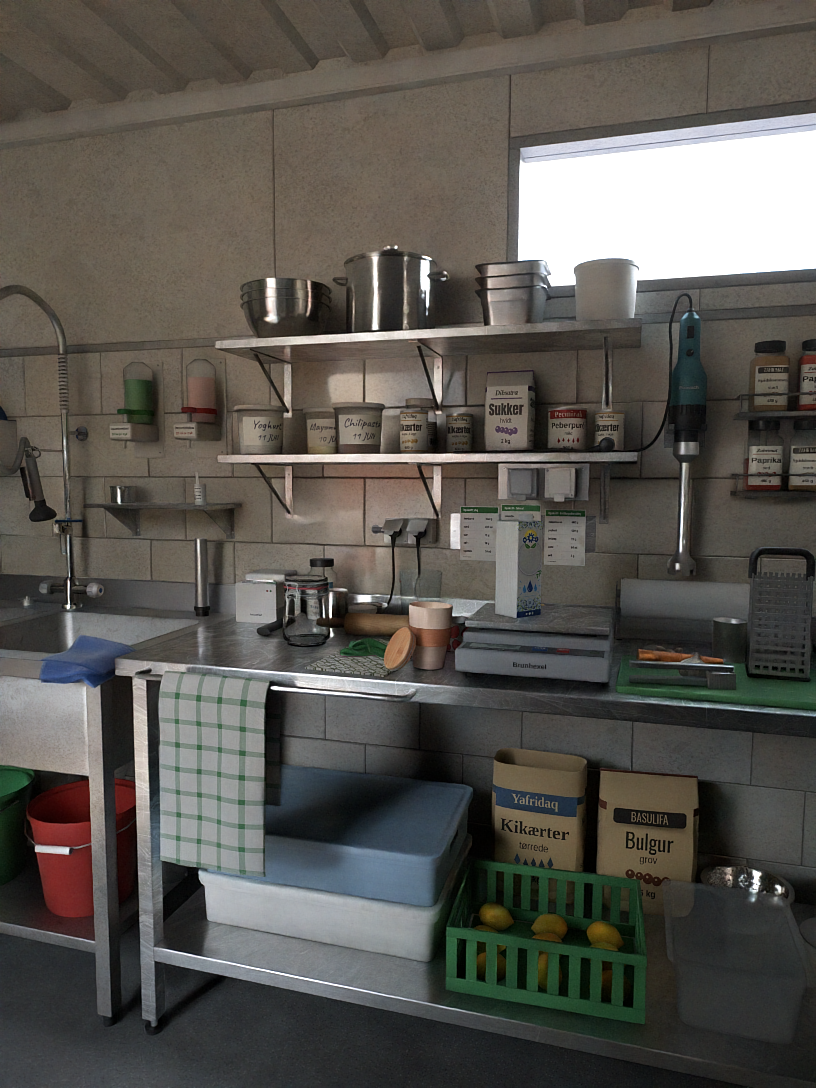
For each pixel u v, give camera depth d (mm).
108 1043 1751
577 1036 1485
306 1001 1894
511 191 2031
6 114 2428
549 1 1879
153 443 2404
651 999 1584
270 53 2074
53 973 1998
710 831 2030
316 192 2189
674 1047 1451
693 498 1972
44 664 1715
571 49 1921
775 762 1969
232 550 2366
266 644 1828
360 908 1718
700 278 1918
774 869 1993
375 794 2001
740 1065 1406
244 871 1543
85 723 1796
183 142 2294
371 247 2157
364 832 1790
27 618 2264
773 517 1921
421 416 1917
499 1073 1667
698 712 1343
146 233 2356
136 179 2350
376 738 2283
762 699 1342
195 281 2323
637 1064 1694
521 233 2078
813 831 1958
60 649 2372
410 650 1541
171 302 2352
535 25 1946
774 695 1361
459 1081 1645
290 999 1901
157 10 1885
